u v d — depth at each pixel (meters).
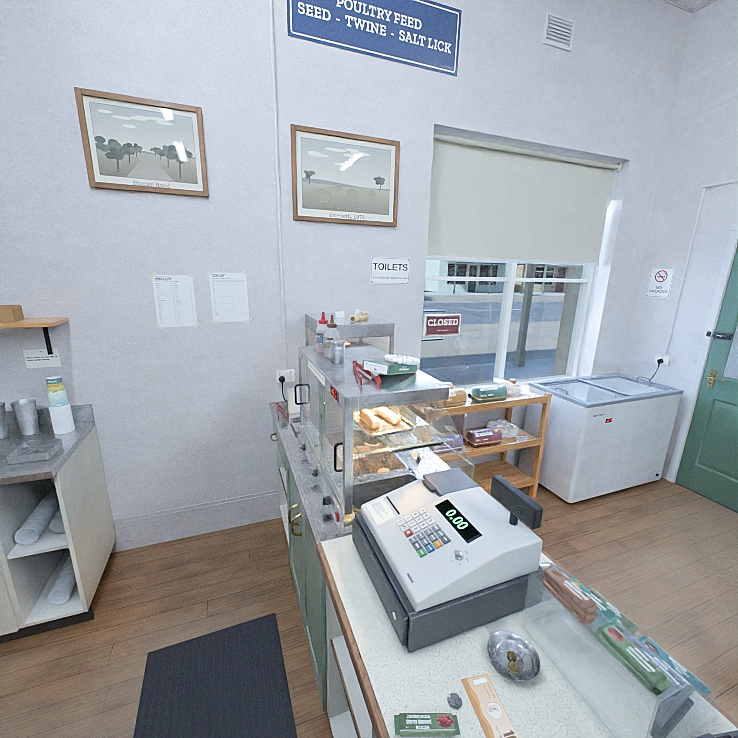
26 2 1.658
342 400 1.171
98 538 2.078
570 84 2.738
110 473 2.269
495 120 2.597
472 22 2.375
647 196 3.288
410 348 2.807
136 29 1.811
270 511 2.717
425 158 2.485
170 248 2.090
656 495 3.147
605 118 2.923
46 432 1.984
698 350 3.099
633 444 3.046
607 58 2.795
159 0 1.815
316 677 1.533
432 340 2.871
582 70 2.744
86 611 1.867
